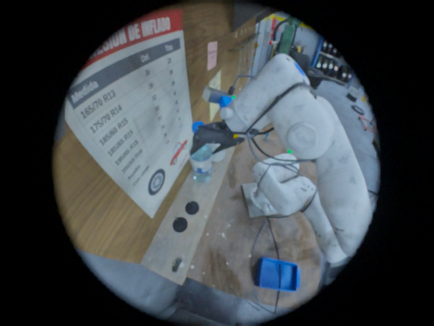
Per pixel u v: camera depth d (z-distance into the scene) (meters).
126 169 0.233
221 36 0.442
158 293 0.618
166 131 0.317
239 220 0.684
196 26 0.291
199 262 0.569
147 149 0.272
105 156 0.186
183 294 1.095
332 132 0.165
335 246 0.307
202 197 0.477
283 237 0.637
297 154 0.195
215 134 0.283
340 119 2.864
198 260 0.574
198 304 1.051
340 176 0.232
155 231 0.397
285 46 1.884
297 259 0.576
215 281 0.527
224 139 0.302
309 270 0.545
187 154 0.468
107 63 0.146
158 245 0.381
